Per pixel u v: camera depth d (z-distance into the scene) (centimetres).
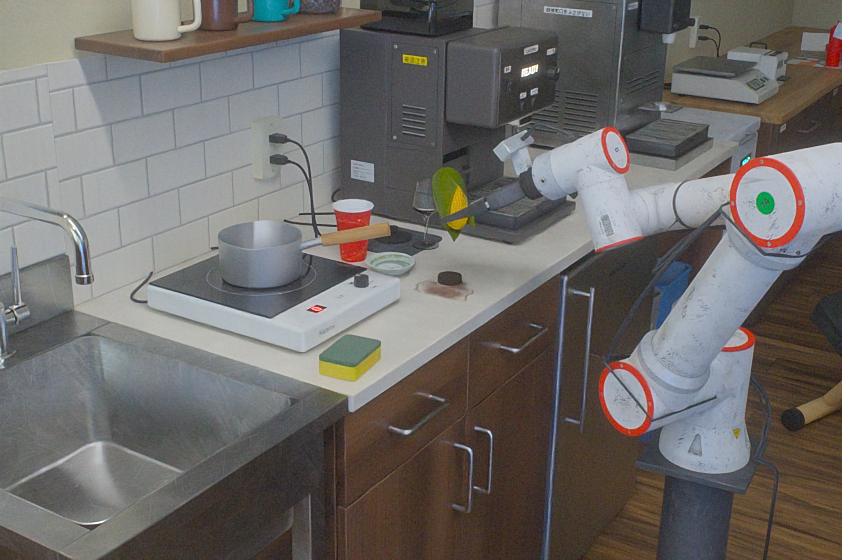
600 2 278.5
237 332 179.8
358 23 212.2
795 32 555.7
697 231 148.6
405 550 190.9
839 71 454.8
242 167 221.9
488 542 221.6
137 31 177.2
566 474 249.7
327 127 243.9
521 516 234.1
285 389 164.0
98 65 184.8
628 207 175.6
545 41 231.2
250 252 182.8
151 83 196.0
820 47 501.6
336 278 192.0
